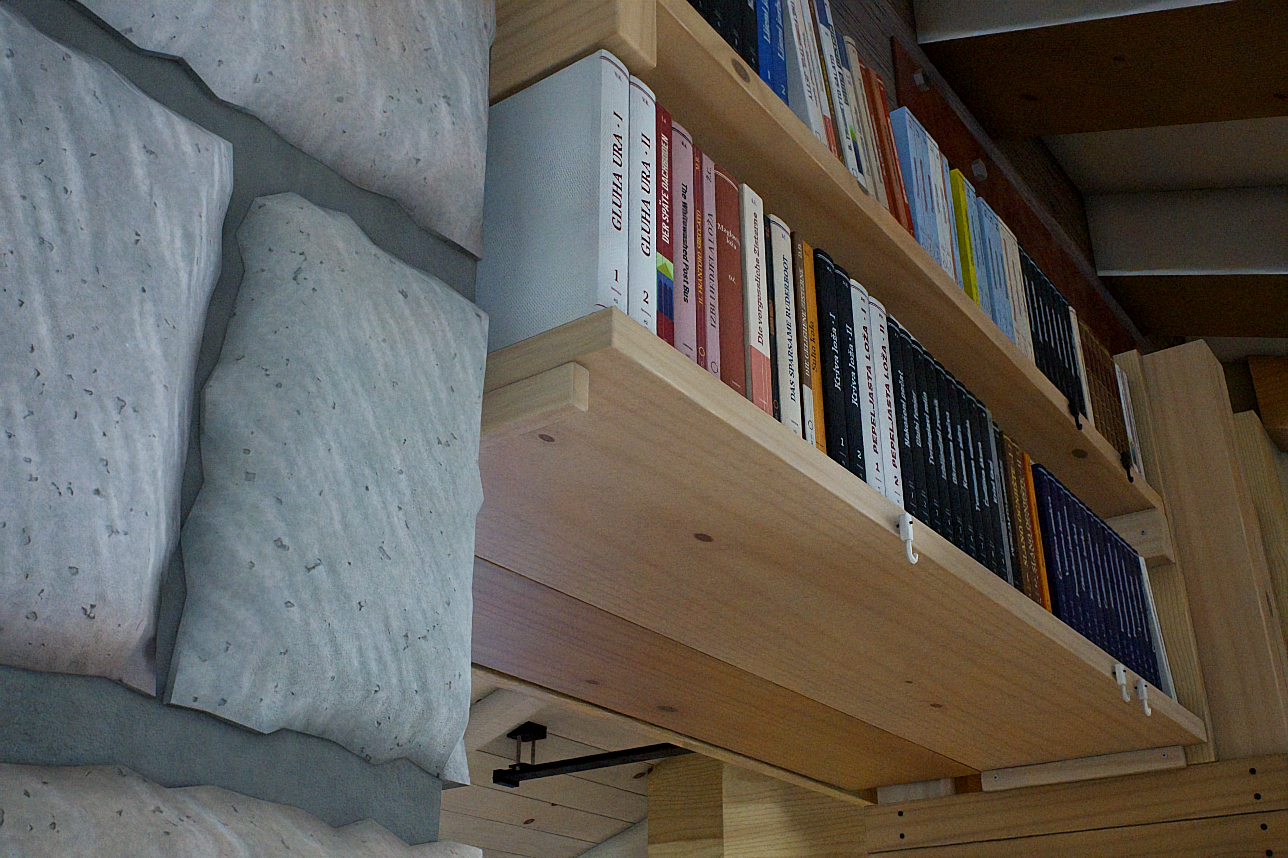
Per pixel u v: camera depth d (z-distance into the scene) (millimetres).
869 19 1535
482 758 3327
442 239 779
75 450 512
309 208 666
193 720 557
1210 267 2027
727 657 1311
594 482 934
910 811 1834
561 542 1036
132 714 535
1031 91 1691
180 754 548
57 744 506
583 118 857
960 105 1752
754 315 954
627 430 861
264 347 626
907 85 1567
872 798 1970
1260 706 1638
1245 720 1643
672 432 863
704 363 878
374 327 677
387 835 620
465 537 693
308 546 597
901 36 1620
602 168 830
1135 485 1680
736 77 1003
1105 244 2149
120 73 611
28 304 513
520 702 3009
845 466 1004
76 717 515
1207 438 1800
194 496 588
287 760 591
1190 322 2202
